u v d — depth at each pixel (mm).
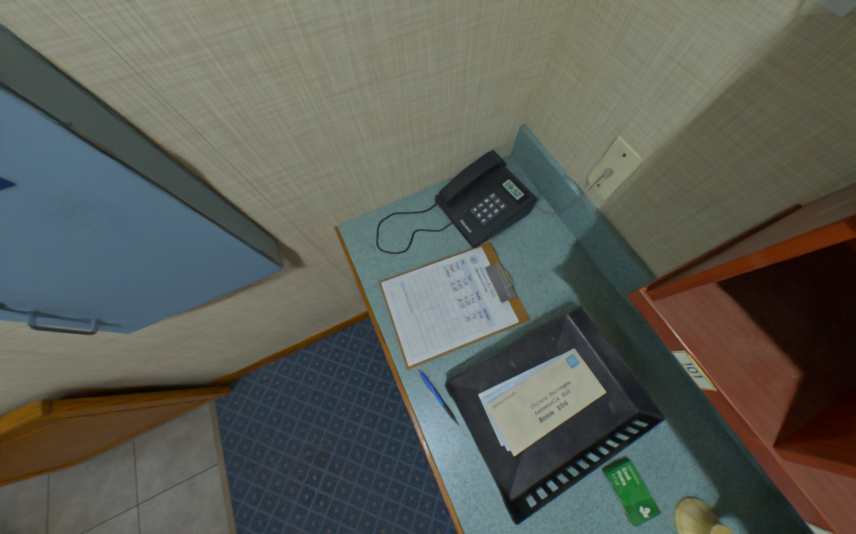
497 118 640
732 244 297
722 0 309
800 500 220
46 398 735
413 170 664
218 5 294
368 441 1315
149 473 1278
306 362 1454
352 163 562
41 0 245
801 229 173
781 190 331
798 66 282
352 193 638
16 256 338
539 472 502
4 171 265
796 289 277
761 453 234
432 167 687
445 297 628
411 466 1275
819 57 268
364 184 630
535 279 647
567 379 556
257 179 495
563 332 596
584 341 588
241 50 334
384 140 548
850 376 246
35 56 263
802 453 208
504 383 558
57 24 259
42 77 260
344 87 426
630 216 538
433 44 430
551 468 504
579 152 585
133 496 1246
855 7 238
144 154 348
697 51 347
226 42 322
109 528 1204
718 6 314
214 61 332
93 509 1230
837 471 192
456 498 493
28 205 298
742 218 378
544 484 483
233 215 505
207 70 336
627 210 538
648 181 475
